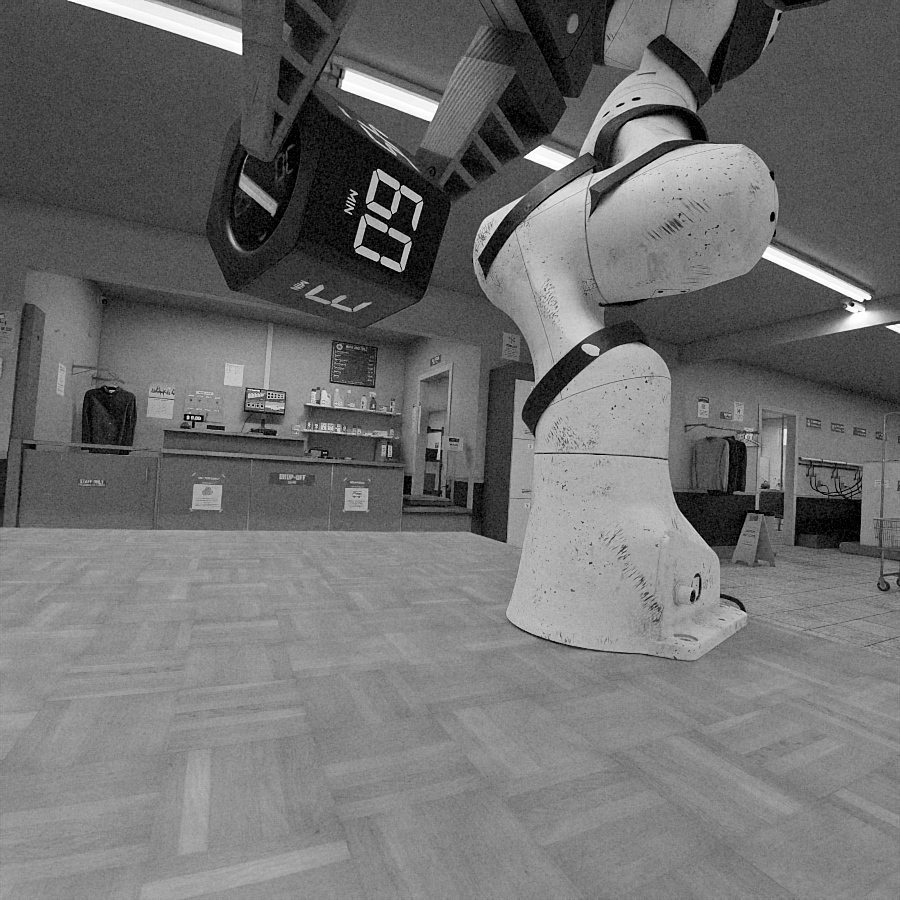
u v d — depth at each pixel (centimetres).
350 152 12.5
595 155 45.0
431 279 451.7
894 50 173.9
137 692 23.4
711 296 445.9
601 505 35.3
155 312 563.9
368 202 13.4
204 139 261.6
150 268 365.4
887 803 17.3
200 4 177.6
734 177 31.5
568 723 23.3
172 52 201.3
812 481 749.7
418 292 16.1
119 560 51.8
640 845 15.2
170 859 13.5
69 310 429.0
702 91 47.9
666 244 34.5
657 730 22.8
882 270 361.3
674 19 45.9
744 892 13.3
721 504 650.1
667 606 35.0
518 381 449.9
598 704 25.4
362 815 16.1
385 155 13.4
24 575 42.5
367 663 29.3
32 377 342.8
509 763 19.7
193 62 207.0
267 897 12.5
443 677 27.9
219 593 42.1
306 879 13.3
